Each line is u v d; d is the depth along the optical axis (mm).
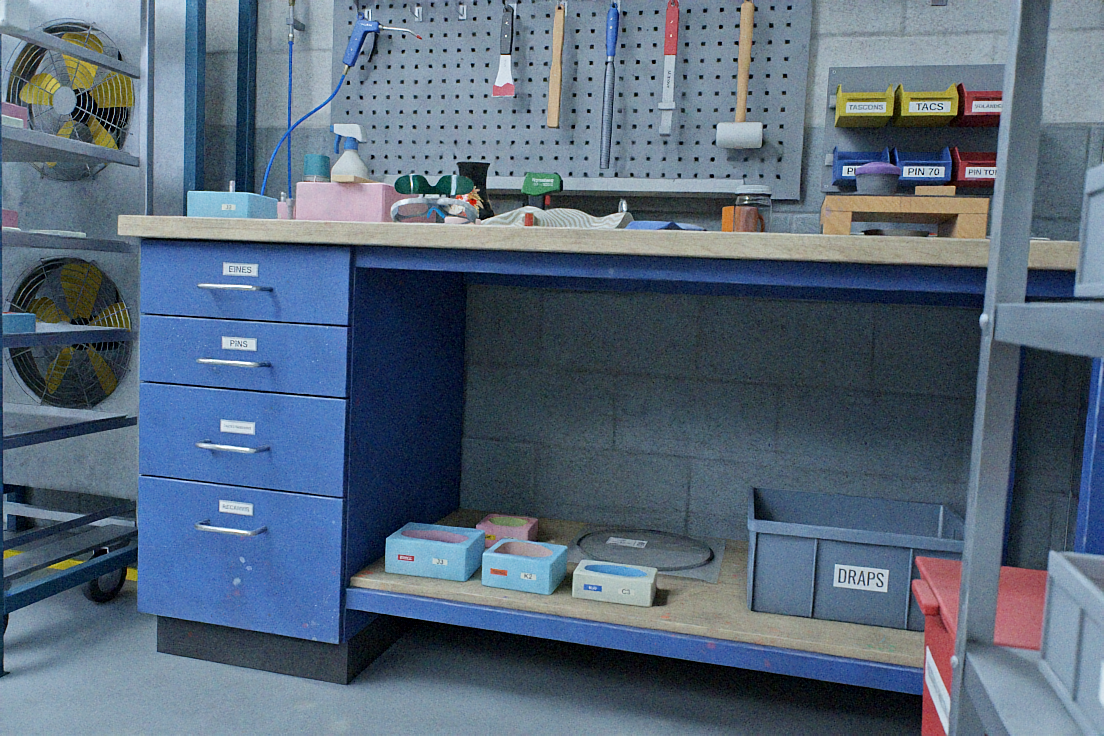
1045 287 1315
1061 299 1523
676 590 1677
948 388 1962
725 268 1434
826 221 1512
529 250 1480
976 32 1903
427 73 2205
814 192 2007
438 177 2099
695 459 2122
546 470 2218
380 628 1843
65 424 2054
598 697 1709
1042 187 1887
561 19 2066
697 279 1447
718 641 1482
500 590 1630
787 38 1979
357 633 1739
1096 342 558
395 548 1691
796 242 1355
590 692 1729
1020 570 1214
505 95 2108
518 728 1573
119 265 2227
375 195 1697
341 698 1655
